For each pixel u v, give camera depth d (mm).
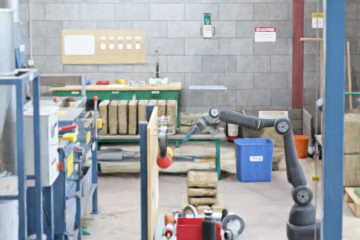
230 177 10750
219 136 10509
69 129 7243
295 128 13319
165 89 12612
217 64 13260
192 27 13195
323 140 3303
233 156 12086
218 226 4949
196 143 13098
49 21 13136
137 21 13167
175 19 13177
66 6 13119
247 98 13323
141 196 4670
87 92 12634
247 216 8907
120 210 9161
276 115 13288
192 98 13303
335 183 3294
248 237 8168
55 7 13117
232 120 5248
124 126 10578
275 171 11099
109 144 13020
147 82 13262
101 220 8768
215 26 13202
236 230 5149
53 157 6156
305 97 13342
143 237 4692
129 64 13228
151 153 4669
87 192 8550
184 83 13277
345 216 8914
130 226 8547
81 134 7794
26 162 6000
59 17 13133
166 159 4698
